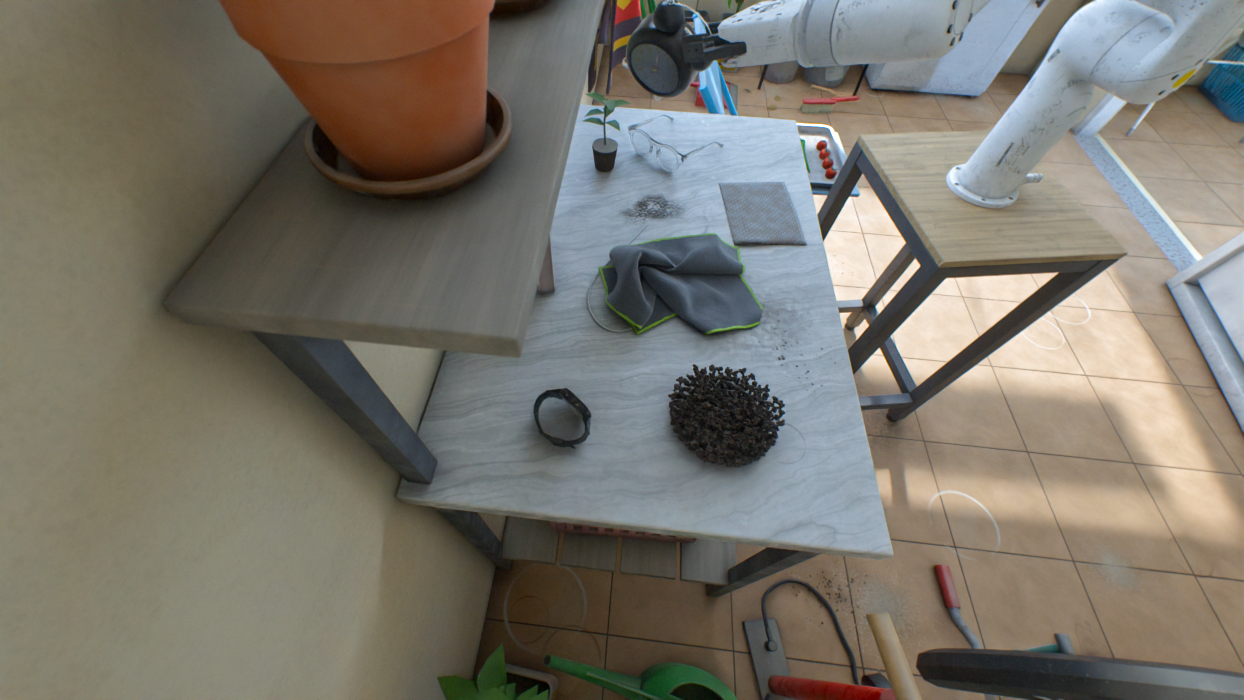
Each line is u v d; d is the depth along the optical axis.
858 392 1.495
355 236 0.283
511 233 0.286
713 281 0.763
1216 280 1.617
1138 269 1.808
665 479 0.586
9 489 0.201
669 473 0.590
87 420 0.229
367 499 0.510
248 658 0.354
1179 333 1.641
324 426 0.420
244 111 0.302
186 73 0.261
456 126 0.278
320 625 0.445
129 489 0.253
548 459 0.598
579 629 1.128
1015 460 1.376
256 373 0.334
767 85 2.529
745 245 0.814
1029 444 1.404
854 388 0.661
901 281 1.759
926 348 1.592
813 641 1.120
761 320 0.726
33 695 0.218
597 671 0.955
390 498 0.565
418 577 0.681
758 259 0.798
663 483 0.583
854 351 1.083
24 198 0.197
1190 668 0.534
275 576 0.375
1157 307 1.705
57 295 0.212
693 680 0.921
